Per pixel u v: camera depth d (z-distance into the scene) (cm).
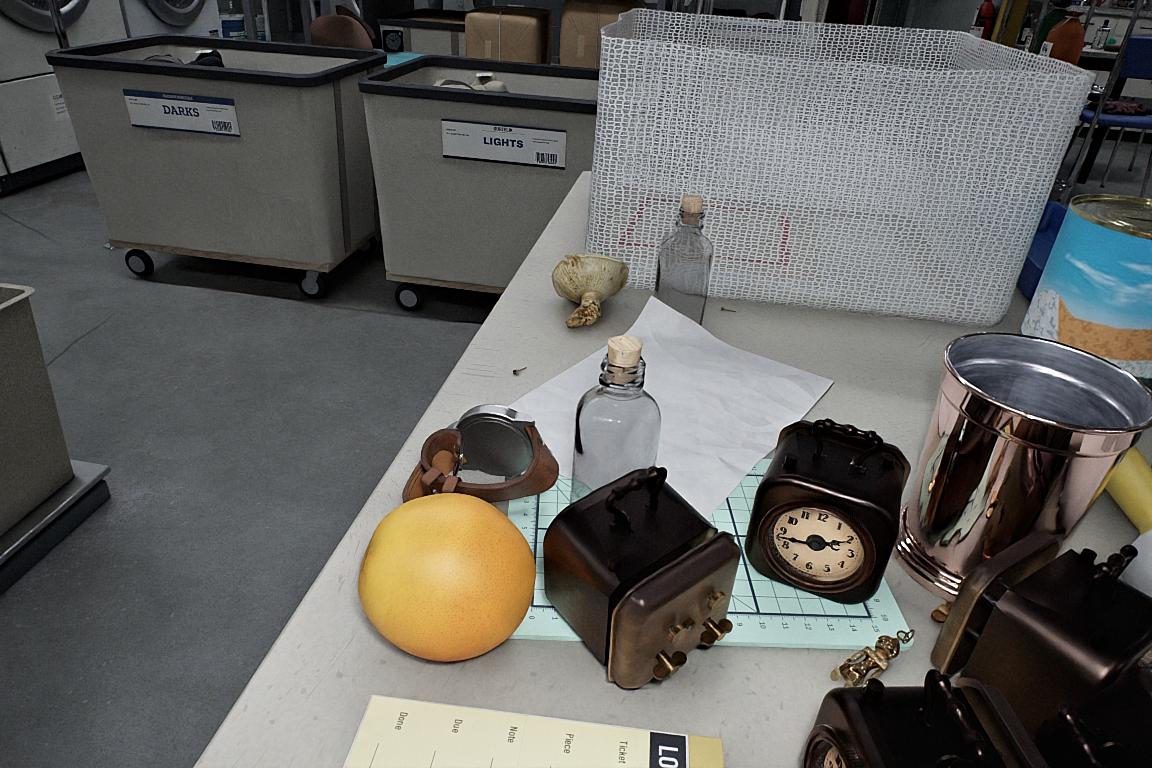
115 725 118.7
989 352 35.8
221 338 229.7
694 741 26.9
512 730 26.9
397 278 243.7
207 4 439.3
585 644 31.4
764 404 48.5
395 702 27.6
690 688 29.8
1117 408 32.9
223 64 260.8
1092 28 546.7
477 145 214.4
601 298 58.2
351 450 184.5
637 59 54.8
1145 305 47.7
